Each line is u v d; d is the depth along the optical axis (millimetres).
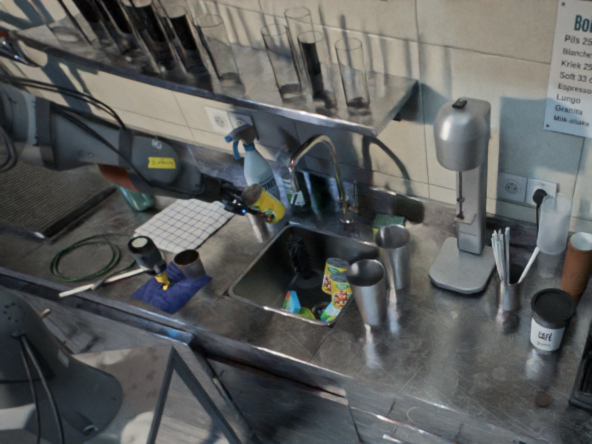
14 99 1140
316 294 1823
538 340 1382
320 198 1844
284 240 1761
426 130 1520
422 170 1630
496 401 1334
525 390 1354
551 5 1172
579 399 1294
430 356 1423
